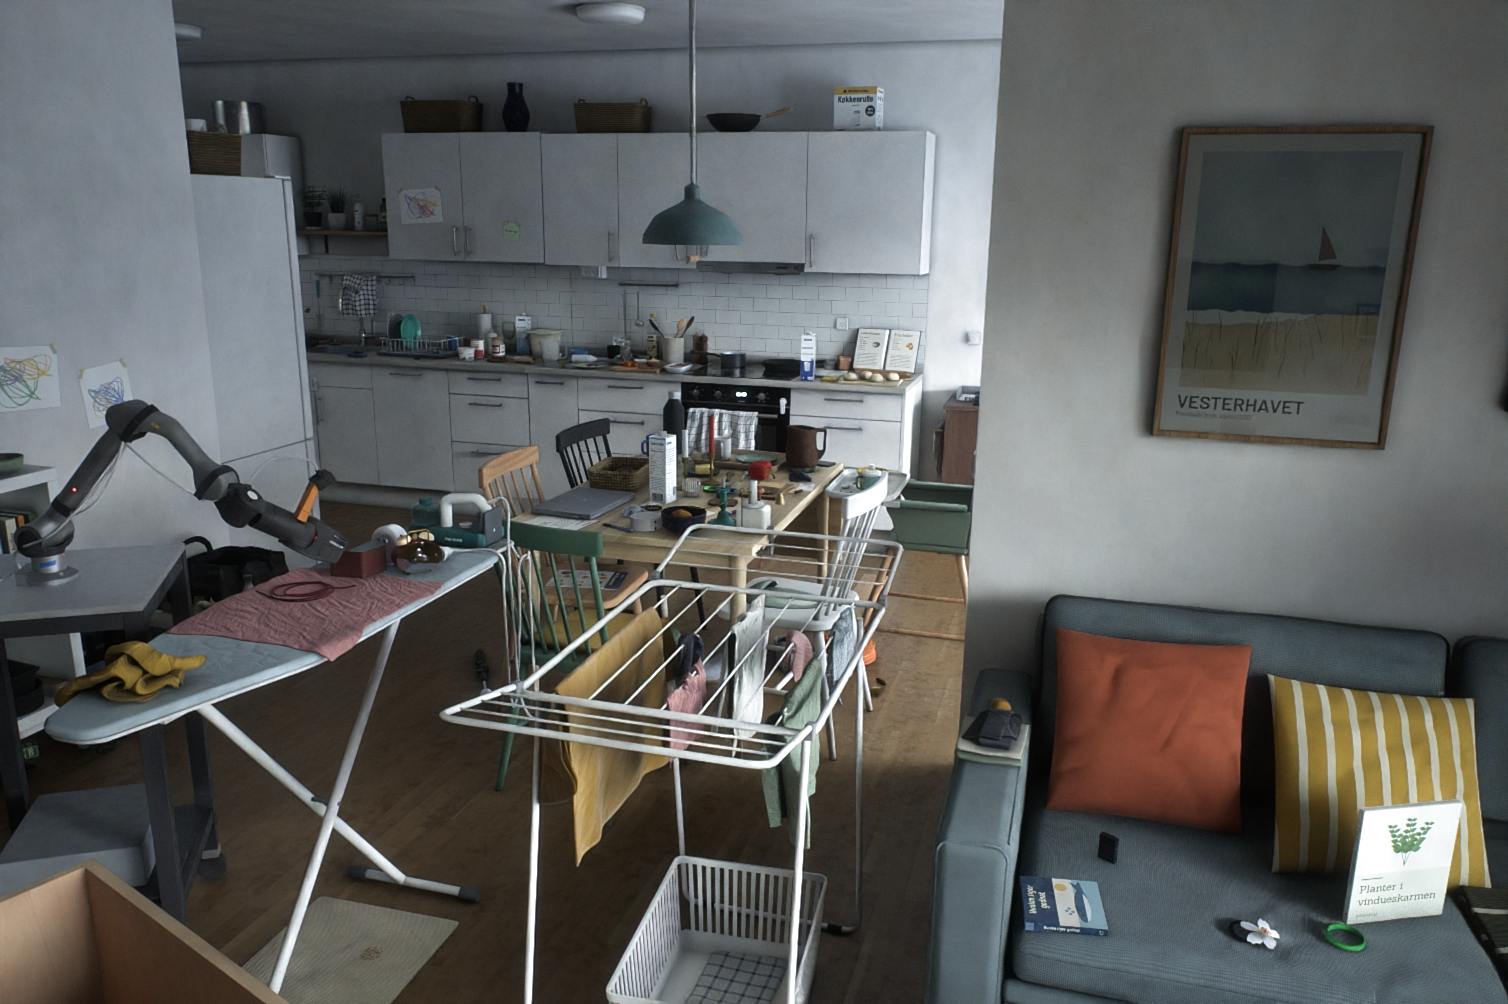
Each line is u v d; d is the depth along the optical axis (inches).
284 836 124.13
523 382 243.03
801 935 108.25
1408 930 82.26
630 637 88.71
